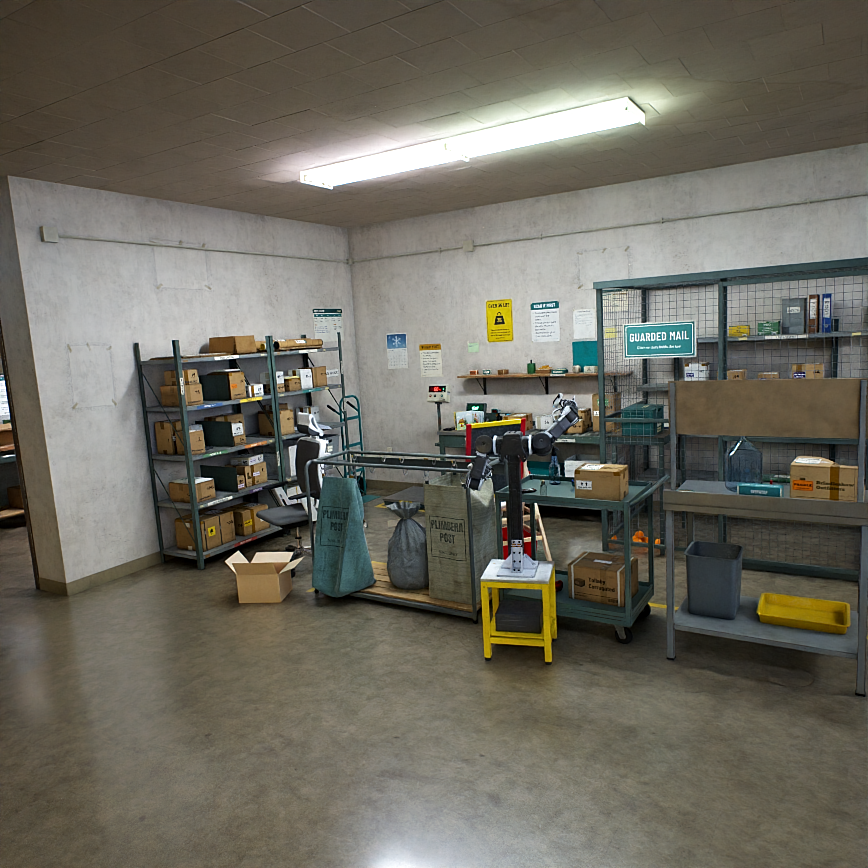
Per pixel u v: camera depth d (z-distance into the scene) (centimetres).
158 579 542.7
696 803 257.0
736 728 302.1
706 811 252.5
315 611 460.1
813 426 314.5
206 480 570.9
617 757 286.9
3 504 770.9
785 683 336.4
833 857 227.9
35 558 532.2
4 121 364.9
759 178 566.1
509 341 704.3
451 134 438.0
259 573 476.8
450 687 351.4
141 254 562.6
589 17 282.3
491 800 265.2
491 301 707.7
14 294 491.3
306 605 471.5
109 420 542.2
